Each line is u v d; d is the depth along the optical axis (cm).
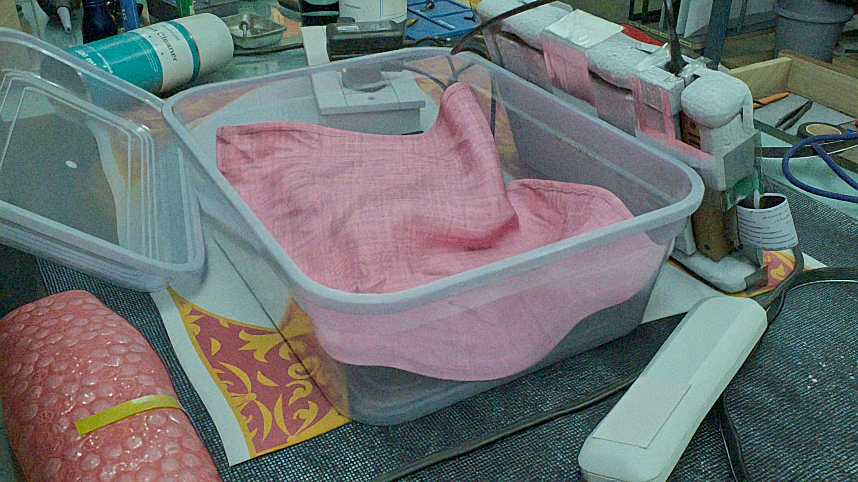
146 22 111.6
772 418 45.5
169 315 53.0
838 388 47.6
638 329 52.2
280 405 46.0
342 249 55.7
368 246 55.4
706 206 52.7
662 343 51.0
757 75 107.9
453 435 44.2
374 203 57.1
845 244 61.1
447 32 103.1
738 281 54.3
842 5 244.3
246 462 42.5
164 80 83.1
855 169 73.8
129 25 100.5
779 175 73.8
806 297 55.3
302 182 61.0
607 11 396.8
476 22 107.8
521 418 45.4
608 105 54.3
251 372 48.4
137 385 41.5
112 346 43.9
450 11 111.9
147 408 40.1
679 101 48.5
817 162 76.0
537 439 44.0
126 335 45.3
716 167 48.1
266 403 46.1
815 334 51.9
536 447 43.5
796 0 250.8
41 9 116.6
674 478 41.8
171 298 54.6
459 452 42.7
